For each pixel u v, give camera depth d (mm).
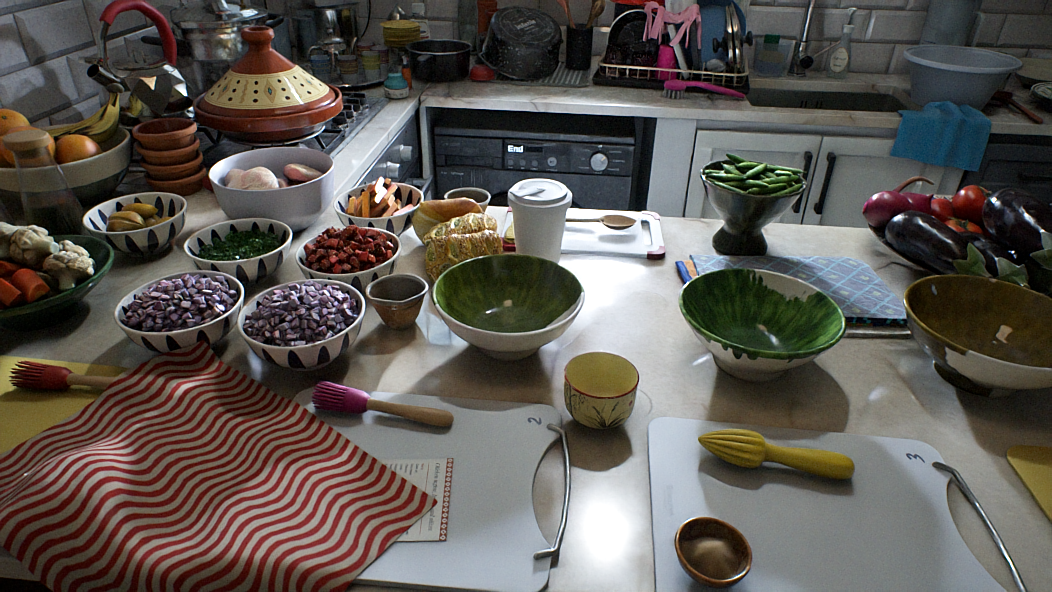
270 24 1797
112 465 682
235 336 927
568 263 1118
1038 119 1807
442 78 2045
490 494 689
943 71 1828
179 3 1662
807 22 2127
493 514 668
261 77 1363
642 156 2357
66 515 635
